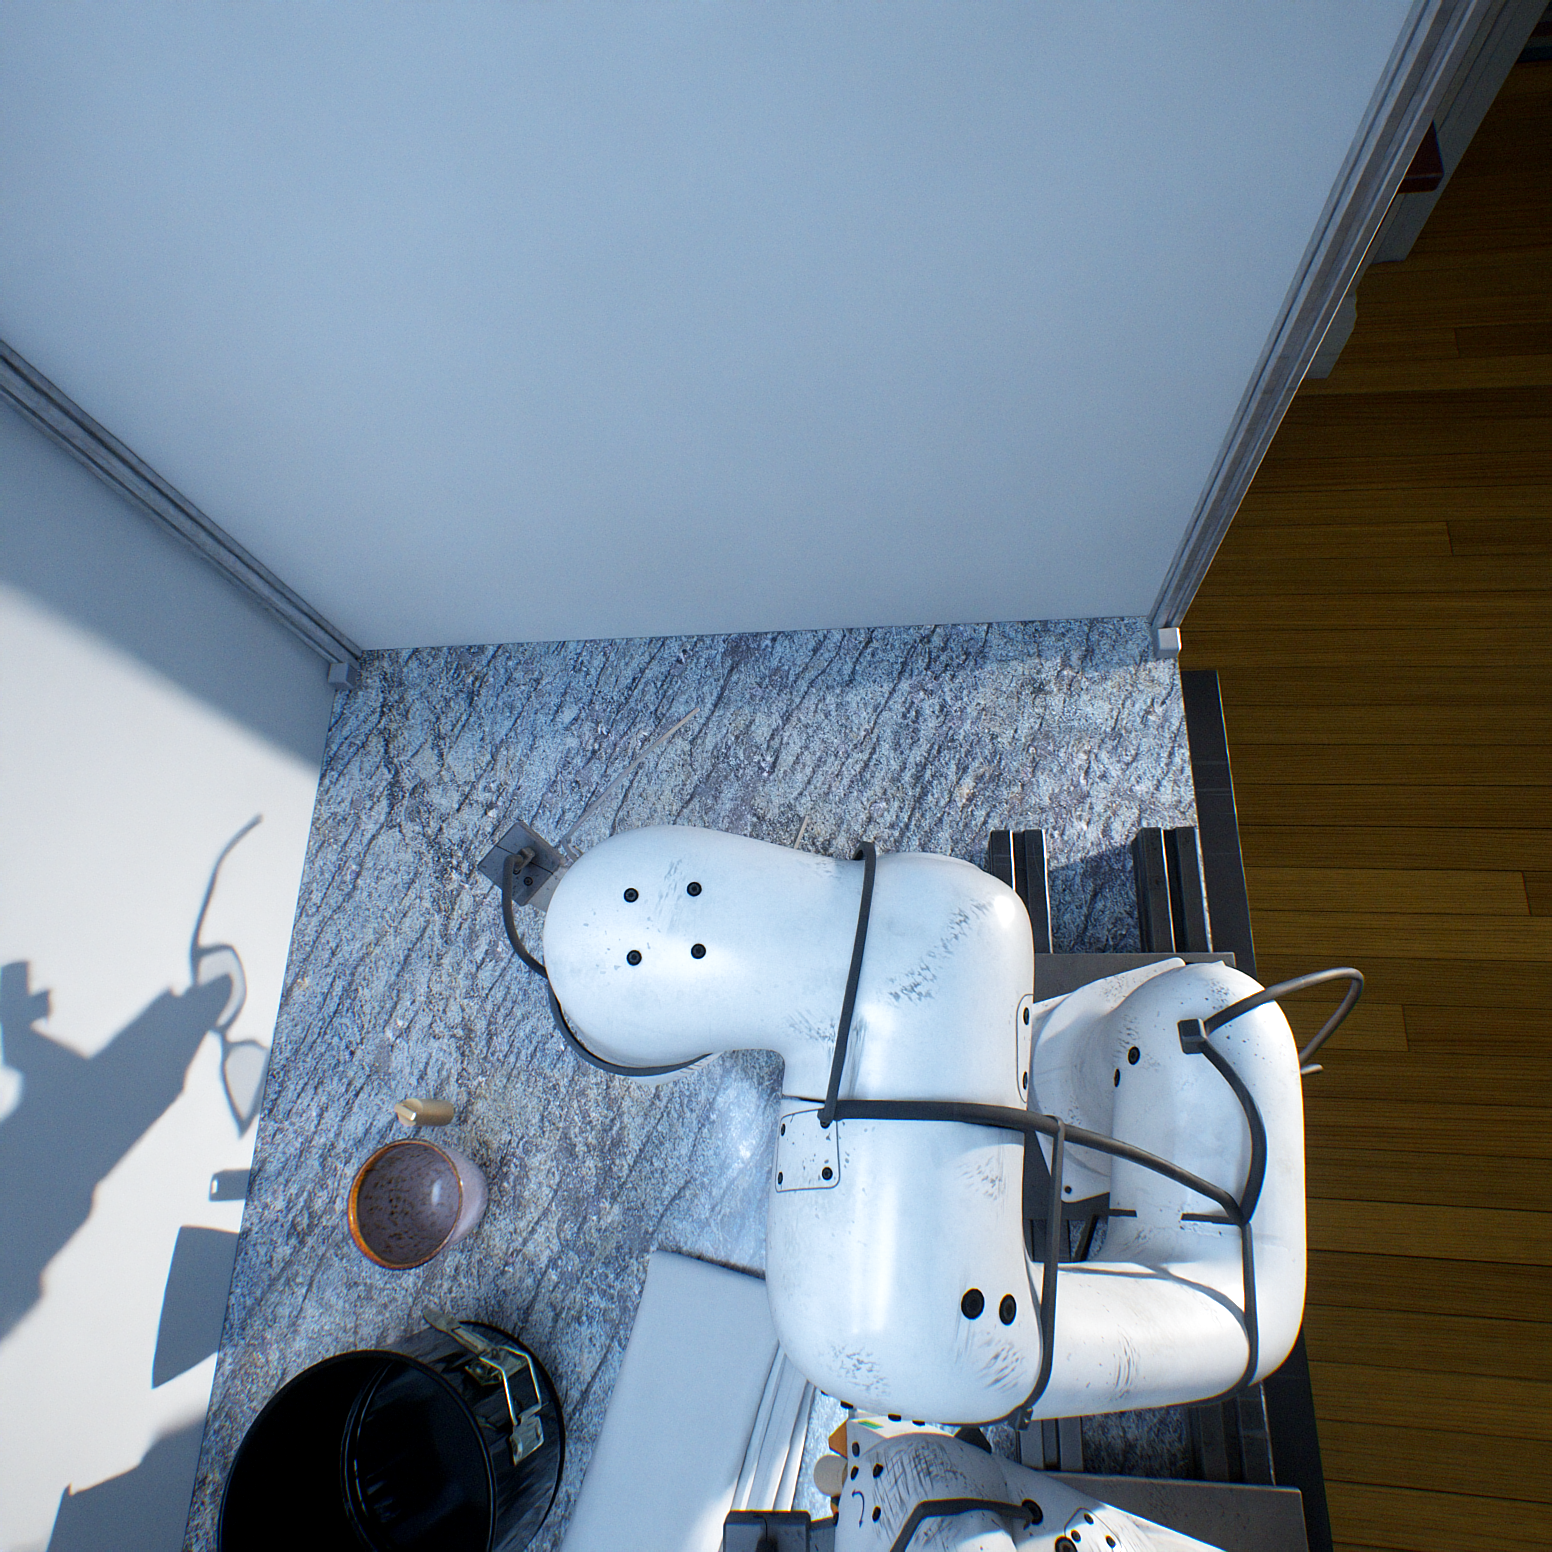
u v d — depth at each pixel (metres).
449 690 0.923
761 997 0.310
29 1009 0.605
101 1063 0.658
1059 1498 0.374
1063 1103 0.626
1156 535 0.741
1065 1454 0.633
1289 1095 0.432
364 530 0.756
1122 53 0.410
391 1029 0.825
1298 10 0.393
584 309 0.547
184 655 0.743
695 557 0.784
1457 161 1.658
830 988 0.309
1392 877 1.494
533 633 0.911
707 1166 0.757
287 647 0.868
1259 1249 0.406
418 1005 0.829
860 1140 0.300
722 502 0.714
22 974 0.601
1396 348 1.789
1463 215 1.859
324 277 0.528
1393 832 1.515
